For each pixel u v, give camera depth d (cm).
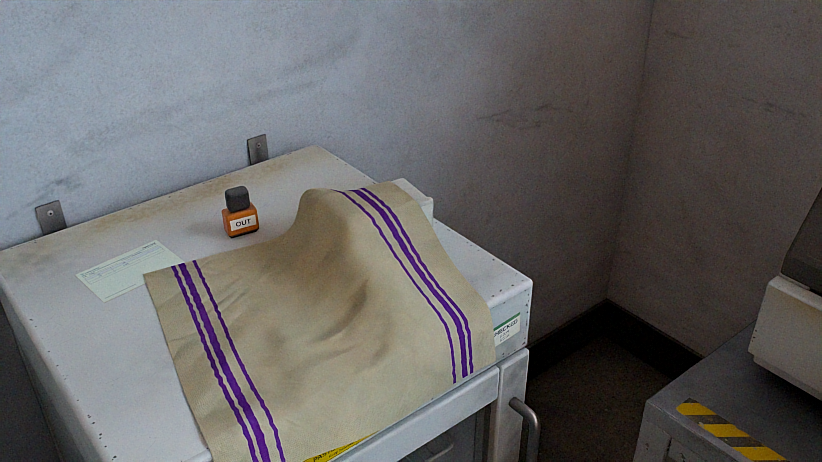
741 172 158.5
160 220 99.3
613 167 177.9
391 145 130.9
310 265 87.2
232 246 94.1
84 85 94.2
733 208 163.0
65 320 82.4
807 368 82.5
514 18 136.6
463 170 145.3
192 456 66.7
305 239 90.8
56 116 93.6
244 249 93.3
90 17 91.2
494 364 90.3
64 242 95.2
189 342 79.1
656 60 165.3
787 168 150.1
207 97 105.4
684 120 165.0
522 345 92.2
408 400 78.9
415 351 78.8
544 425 180.8
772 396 88.5
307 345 78.3
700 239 172.5
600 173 175.5
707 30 153.4
